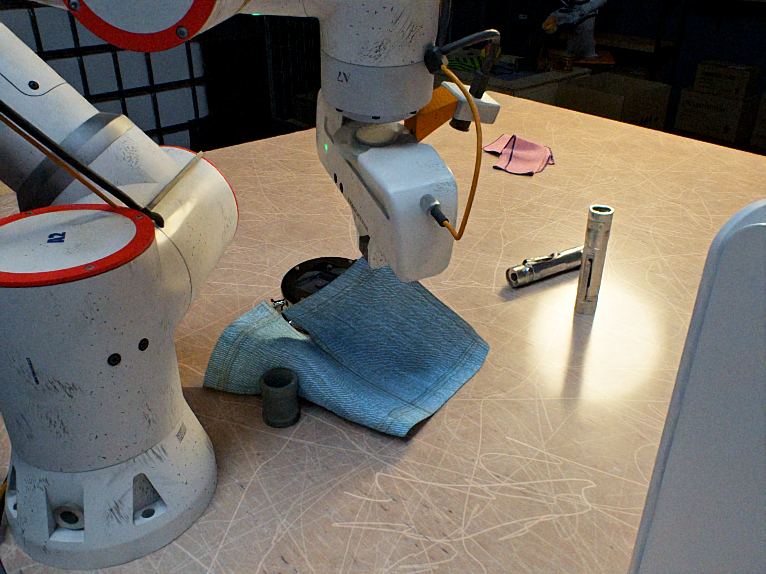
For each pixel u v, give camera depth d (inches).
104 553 18.46
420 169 18.38
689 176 46.07
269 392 22.95
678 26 185.35
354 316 25.10
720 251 13.01
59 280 15.37
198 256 20.92
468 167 47.50
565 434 23.49
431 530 19.85
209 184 23.23
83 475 17.90
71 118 20.66
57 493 18.15
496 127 56.14
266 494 21.03
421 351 26.49
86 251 16.54
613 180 45.35
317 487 21.29
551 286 32.65
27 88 20.10
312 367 23.62
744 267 12.45
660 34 176.32
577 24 148.68
